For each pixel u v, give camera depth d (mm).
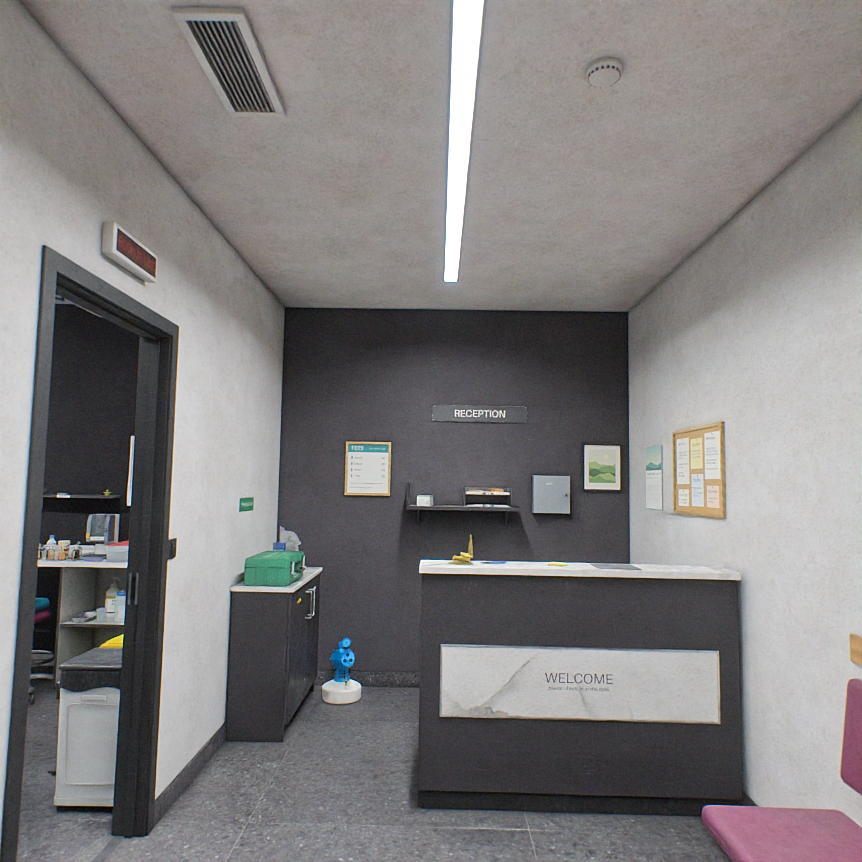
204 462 3228
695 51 1936
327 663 4626
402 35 1887
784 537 2594
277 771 3233
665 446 3960
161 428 2761
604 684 2888
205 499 3251
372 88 2141
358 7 1780
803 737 2445
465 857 2520
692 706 2874
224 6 1787
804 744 2438
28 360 1840
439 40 1905
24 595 1820
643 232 3303
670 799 2876
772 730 2667
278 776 3179
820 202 2390
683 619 2913
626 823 2798
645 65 2003
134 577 2734
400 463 4733
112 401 4802
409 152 2547
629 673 2890
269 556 3816
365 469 4726
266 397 4364
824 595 2324
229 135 2448
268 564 3695
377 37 1897
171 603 2858
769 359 2734
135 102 2249
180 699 2980
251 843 2592
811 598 2403
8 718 1784
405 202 2999
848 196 2228
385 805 2912
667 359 3952
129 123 2382
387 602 4654
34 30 1851
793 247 2565
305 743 3583
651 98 2170
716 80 2071
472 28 1835
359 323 4821
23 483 1827
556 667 2897
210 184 2855
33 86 1848
